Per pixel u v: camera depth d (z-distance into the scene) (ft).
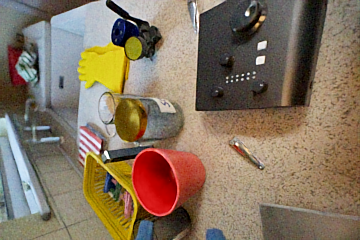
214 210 1.008
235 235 0.930
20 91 5.558
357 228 0.594
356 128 0.595
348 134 0.609
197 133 1.046
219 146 0.951
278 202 0.773
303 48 0.583
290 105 0.613
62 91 3.847
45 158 2.743
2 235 1.502
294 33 0.586
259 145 0.807
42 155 2.810
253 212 0.852
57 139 2.971
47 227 1.651
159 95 1.247
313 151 0.675
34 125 2.673
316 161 0.672
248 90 0.698
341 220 0.619
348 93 0.601
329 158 0.646
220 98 0.786
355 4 0.573
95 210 1.613
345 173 0.622
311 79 0.615
